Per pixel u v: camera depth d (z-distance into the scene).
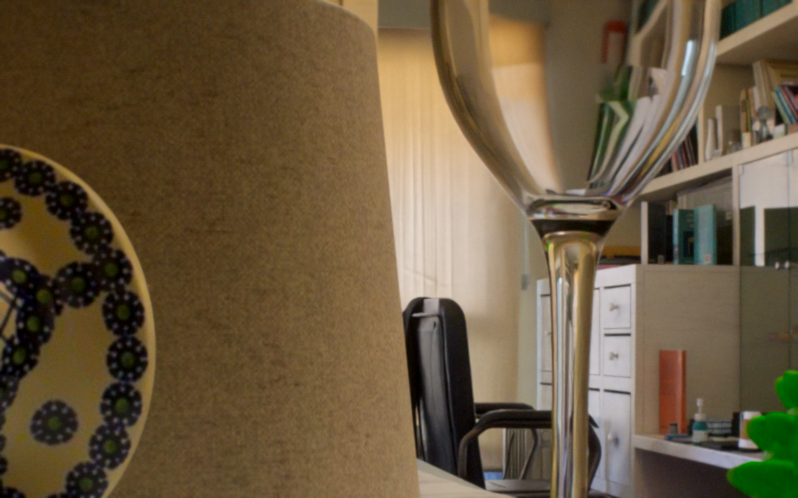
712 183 4.848
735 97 4.940
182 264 0.480
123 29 0.483
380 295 0.547
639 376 4.545
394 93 5.638
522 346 5.748
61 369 0.391
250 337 0.489
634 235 5.837
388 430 0.540
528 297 5.755
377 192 0.555
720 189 5.015
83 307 0.395
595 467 4.274
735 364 4.603
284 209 0.503
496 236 5.698
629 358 4.600
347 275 0.524
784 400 0.228
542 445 5.144
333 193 0.523
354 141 0.539
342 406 0.514
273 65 0.507
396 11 5.547
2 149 0.413
